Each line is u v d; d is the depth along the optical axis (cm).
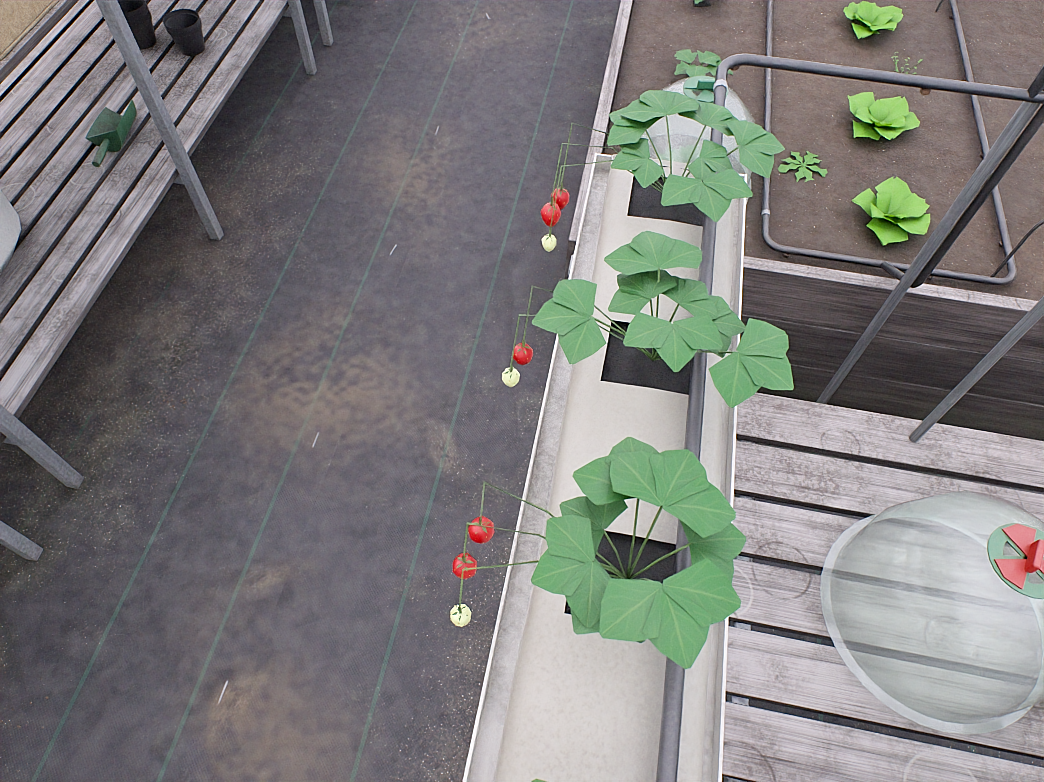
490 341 198.3
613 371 79.2
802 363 175.8
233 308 203.0
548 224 99.0
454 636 156.3
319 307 203.7
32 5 135.7
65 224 183.7
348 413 185.5
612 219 91.4
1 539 152.2
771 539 113.2
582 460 72.6
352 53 267.2
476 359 195.0
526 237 219.2
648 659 62.3
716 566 55.6
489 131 245.0
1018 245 146.8
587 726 59.4
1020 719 99.9
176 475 175.5
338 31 274.5
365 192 228.5
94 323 199.5
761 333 70.8
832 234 162.6
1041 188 171.7
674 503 58.3
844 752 97.3
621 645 62.8
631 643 62.9
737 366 68.8
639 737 59.0
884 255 159.3
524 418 185.5
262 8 236.2
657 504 58.3
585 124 247.8
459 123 247.0
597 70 264.1
